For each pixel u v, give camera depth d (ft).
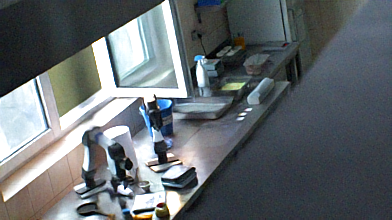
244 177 1.709
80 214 14.442
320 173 1.660
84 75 0.890
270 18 22.809
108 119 17.587
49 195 15.470
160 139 15.746
